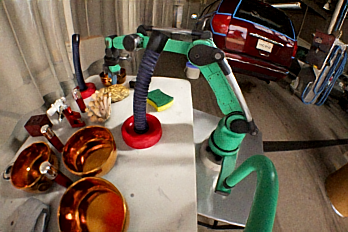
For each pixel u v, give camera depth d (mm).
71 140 223
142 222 166
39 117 241
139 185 219
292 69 3850
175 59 3218
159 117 376
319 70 1761
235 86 229
